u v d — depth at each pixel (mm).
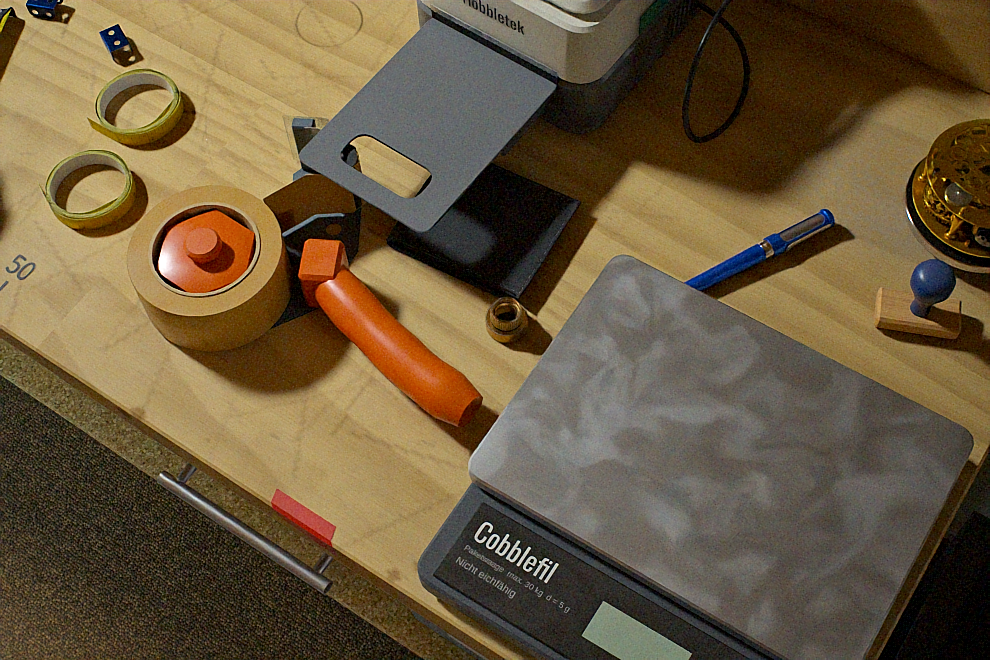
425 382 903
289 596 1760
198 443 932
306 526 900
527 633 831
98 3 1137
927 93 1064
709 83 1075
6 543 1807
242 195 968
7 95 1090
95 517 1822
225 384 954
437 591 851
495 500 877
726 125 1047
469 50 1023
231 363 962
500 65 1015
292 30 1115
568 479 866
